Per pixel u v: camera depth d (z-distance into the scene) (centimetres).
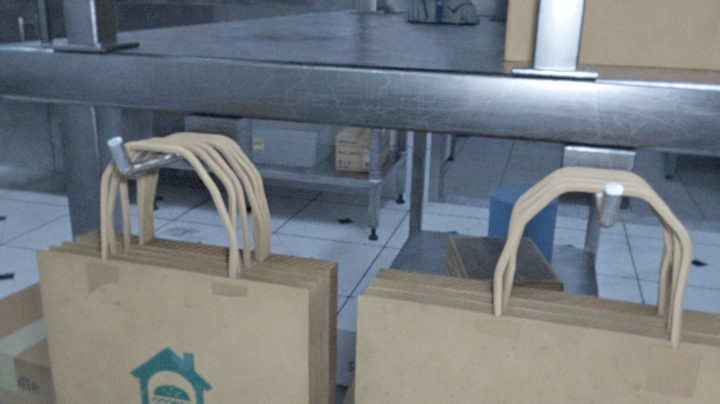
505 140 435.5
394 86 41.6
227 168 41.2
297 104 43.8
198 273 41.0
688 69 43.6
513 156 394.8
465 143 424.8
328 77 42.7
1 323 91.2
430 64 43.2
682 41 43.3
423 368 38.8
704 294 220.5
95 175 52.6
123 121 275.4
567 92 38.8
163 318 42.7
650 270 238.5
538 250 152.4
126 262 42.6
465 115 40.9
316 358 43.3
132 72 46.5
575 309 39.0
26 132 290.9
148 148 39.5
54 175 337.0
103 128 52.3
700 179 355.1
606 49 44.5
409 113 41.8
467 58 47.3
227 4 246.1
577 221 287.0
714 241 267.5
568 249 188.5
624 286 225.2
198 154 40.1
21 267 229.7
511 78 39.6
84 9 46.9
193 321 42.0
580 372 36.2
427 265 175.7
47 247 247.2
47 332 46.0
